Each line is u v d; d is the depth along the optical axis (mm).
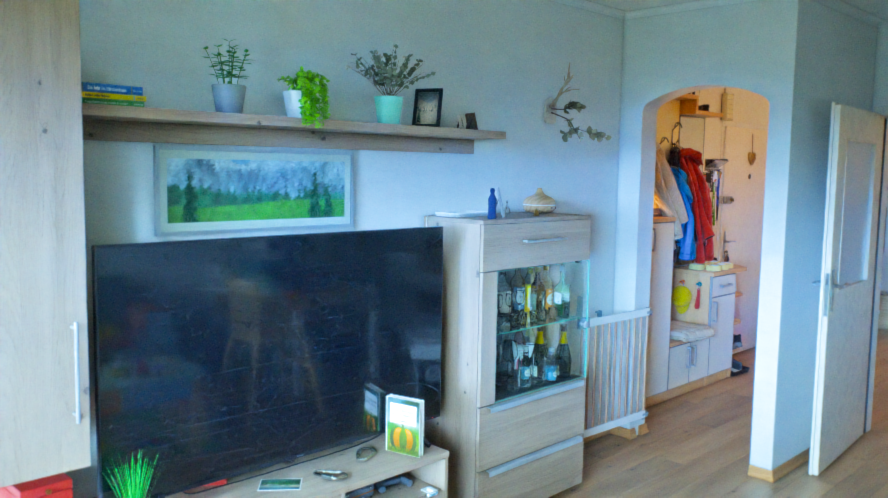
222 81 2887
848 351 4518
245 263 2661
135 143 2680
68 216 2213
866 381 4888
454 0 3679
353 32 3285
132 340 2408
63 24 2164
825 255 4131
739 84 4179
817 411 4212
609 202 4707
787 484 4122
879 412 5401
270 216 3055
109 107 2390
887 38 4740
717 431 4947
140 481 2461
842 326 4384
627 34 4657
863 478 4221
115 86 2467
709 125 6443
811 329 4403
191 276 2527
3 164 2087
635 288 4711
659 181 5516
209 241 2562
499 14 3903
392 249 3118
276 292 2756
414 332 3237
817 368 4187
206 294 2569
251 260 2676
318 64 3176
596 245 4647
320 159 3199
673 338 5649
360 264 3010
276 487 2759
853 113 4234
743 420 5176
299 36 3103
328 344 2933
